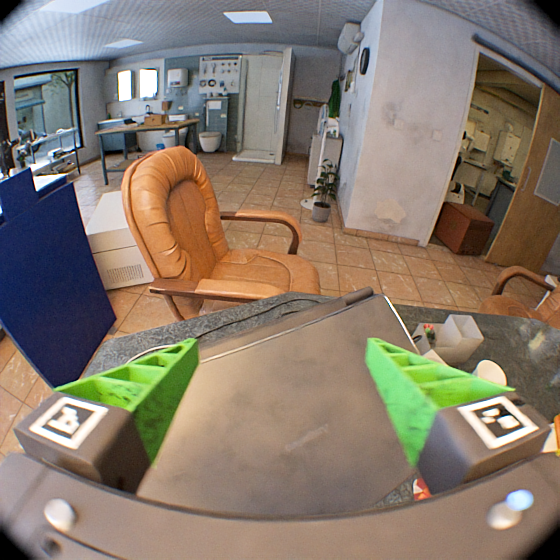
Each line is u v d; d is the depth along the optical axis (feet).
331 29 8.683
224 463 0.730
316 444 0.835
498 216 8.571
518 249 7.615
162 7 5.746
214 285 2.811
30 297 2.596
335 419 0.901
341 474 0.789
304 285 3.879
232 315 2.094
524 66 3.905
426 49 4.764
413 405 0.243
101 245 4.800
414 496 1.043
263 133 16.184
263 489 0.709
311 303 2.282
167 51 13.190
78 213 3.390
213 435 0.772
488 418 0.170
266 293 2.750
